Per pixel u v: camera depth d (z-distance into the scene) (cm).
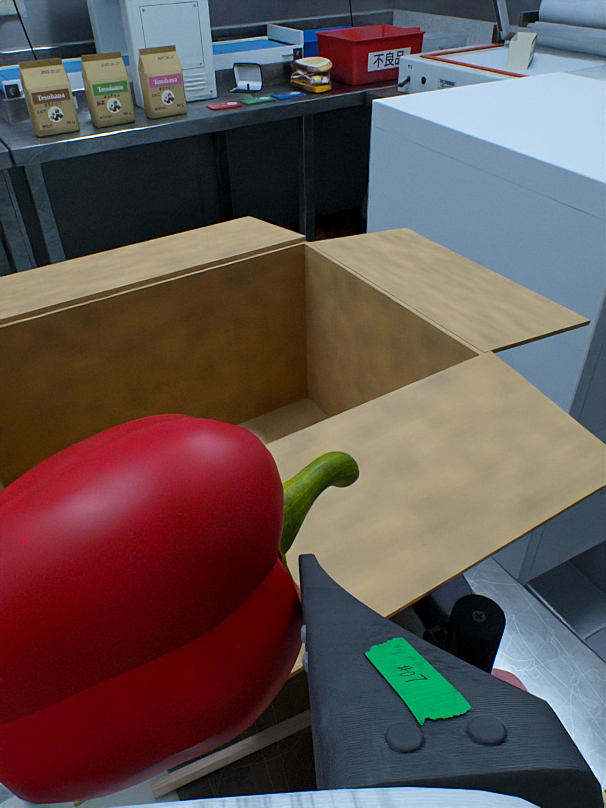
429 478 32.2
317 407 63.4
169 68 154.6
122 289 48.1
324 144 262.7
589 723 38.6
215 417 59.4
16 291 49.4
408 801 5.7
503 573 47.5
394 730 7.5
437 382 37.4
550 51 170.1
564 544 102.3
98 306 47.3
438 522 30.3
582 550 107.3
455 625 37.9
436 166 88.5
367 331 50.6
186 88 169.9
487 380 37.8
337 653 9.5
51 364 47.7
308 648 10.2
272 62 184.7
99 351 49.3
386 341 48.8
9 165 141.6
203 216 250.0
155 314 50.3
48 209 153.8
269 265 53.8
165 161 230.7
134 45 158.0
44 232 156.1
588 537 105.5
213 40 197.8
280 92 180.1
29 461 51.1
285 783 36.3
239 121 165.0
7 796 36.0
